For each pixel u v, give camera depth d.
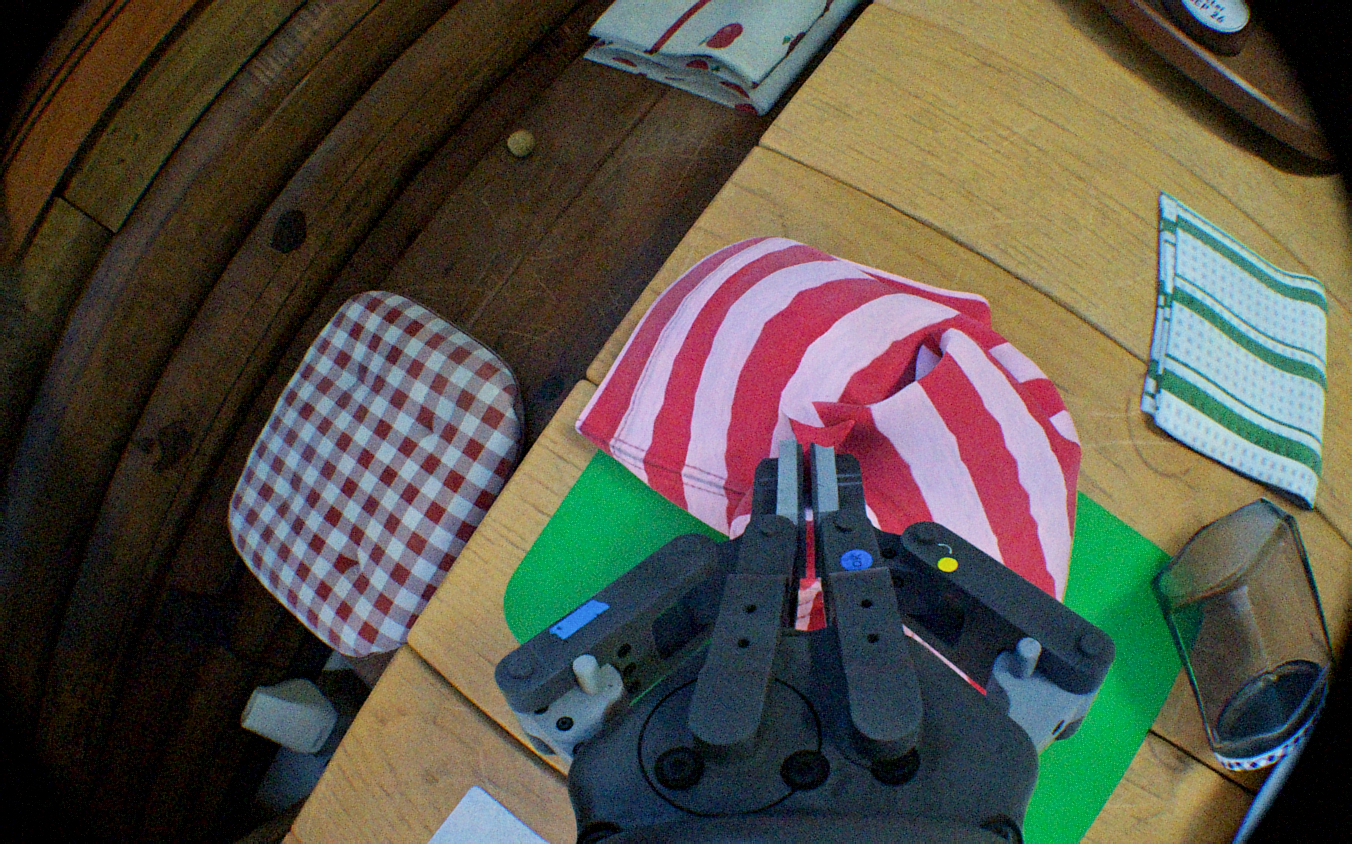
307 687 0.688
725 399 0.212
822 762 0.093
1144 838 0.180
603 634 0.127
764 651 0.111
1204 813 0.174
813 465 0.170
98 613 0.528
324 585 0.556
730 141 0.671
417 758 0.252
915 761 0.088
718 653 0.112
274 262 0.594
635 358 0.256
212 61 0.400
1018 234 0.273
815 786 0.089
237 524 0.593
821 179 0.298
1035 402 0.194
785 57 0.639
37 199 0.292
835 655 0.113
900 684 0.095
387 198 0.696
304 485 0.592
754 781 0.093
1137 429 0.237
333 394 0.622
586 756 0.102
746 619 0.118
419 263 0.697
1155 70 0.287
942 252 0.277
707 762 0.097
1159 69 0.286
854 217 0.289
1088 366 0.250
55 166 0.295
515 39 0.702
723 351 0.213
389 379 0.604
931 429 0.175
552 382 0.624
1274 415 0.213
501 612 0.266
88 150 0.334
